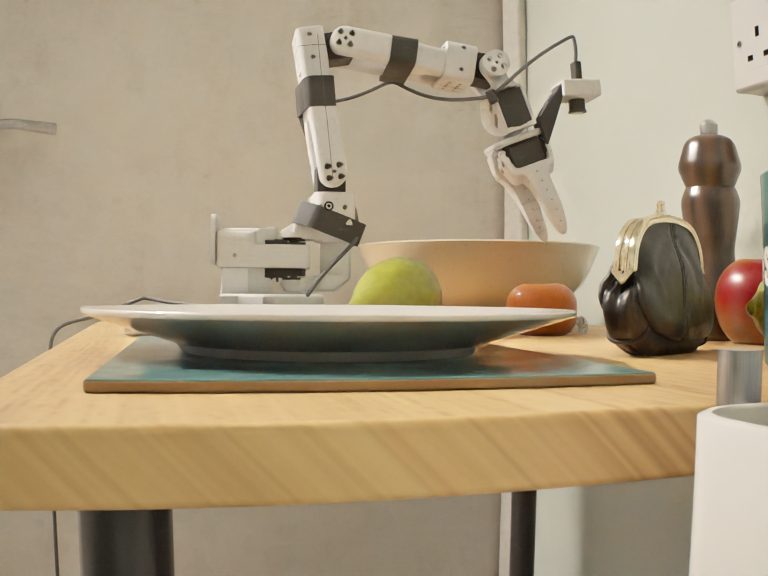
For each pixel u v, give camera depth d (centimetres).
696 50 84.5
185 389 30.0
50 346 72.5
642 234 48.5
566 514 111.9
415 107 129.1
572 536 110.0
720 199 65.3
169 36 121.9
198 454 23.0
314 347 37.3
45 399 27.3
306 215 73.5
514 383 32.6
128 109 120.8
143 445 22.7
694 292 51.5
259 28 124.5
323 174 72.2
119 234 120.5
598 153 105.1
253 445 23.4
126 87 120.7
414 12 129.1
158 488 22.7
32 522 117.7
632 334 47.6
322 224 73.0
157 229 121.6
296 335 35.4
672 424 26.9
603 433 26.3
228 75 123.6
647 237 49.0
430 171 129.5
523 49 124.9
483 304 84.4
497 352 45.6
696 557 21.4
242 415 24.9
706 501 21.0
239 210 123.9
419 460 24.7
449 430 24.9
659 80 91.5
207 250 123.0
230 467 23.3
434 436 24.8
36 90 118.2
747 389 23.7
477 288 82.7
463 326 35.7
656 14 91.5
